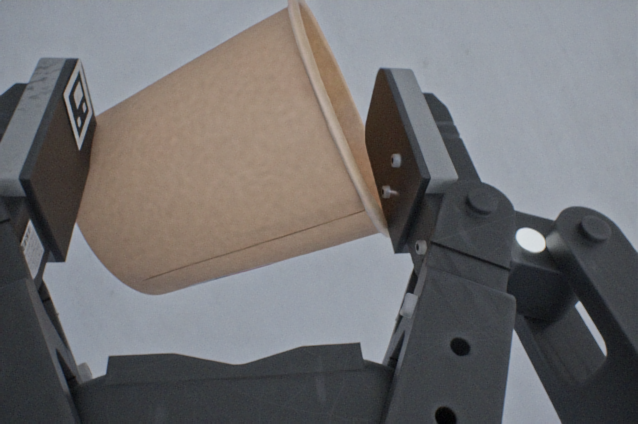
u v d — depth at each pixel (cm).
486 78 39.4
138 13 36.6
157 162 10.2
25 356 5.1
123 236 10.8
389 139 10.5
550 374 8.6
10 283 6.2
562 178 40.2
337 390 6.0
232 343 37.7
